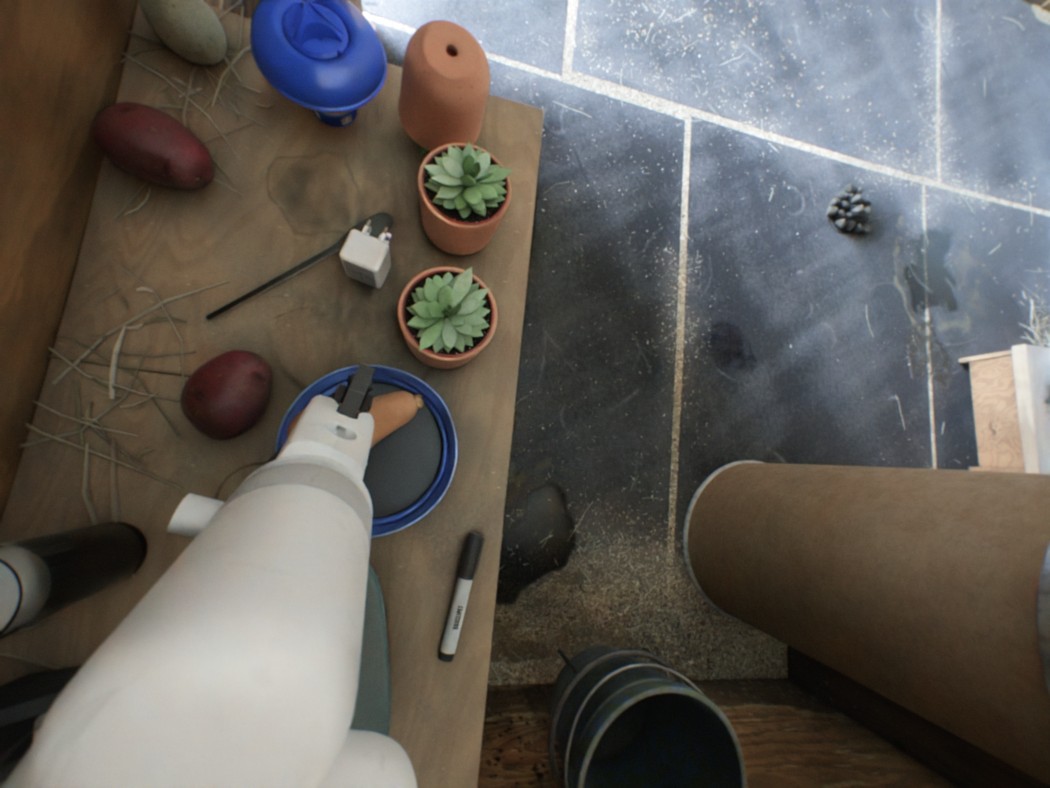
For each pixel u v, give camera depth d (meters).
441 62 0.409
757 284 1.716
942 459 1.838
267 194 0.483
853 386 1.772
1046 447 1.684
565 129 1.588
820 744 1.160
